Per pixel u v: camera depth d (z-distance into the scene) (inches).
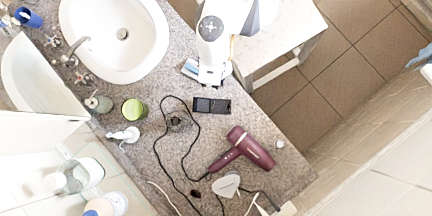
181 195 60.61
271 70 92.86
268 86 92.76
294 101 91.86
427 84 55.11
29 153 39.49
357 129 64.55
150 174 61.35
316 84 91.47
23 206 32.82
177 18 62.11
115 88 62.73
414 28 89.53
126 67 67.56
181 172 60.79
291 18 60.78
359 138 57.38
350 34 91.14
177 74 61.65
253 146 56.80
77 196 41.49
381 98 73.57
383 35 90.25
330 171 52.88
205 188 60.23
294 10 60.78
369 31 90.74
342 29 91.41
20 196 33.40
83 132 56.27
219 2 41.11
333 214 36.84
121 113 62.41
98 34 68.79
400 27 89.90
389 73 89.69
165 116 61.54
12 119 30.79
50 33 64.53
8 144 34.12
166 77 61.84
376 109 67.63
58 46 63.46
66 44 64.10
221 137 60.33
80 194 41.89
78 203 40.62
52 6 64.73
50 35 64.51
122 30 67.71
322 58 91.61
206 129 60.67
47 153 42.78
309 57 91.98
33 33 64.88
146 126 61.82
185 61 61.61
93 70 62.90
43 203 35.49
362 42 90.72
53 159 42.93
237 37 61.62
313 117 91.17
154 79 62.05
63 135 42.23
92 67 62.92
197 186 60.39
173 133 61.25
